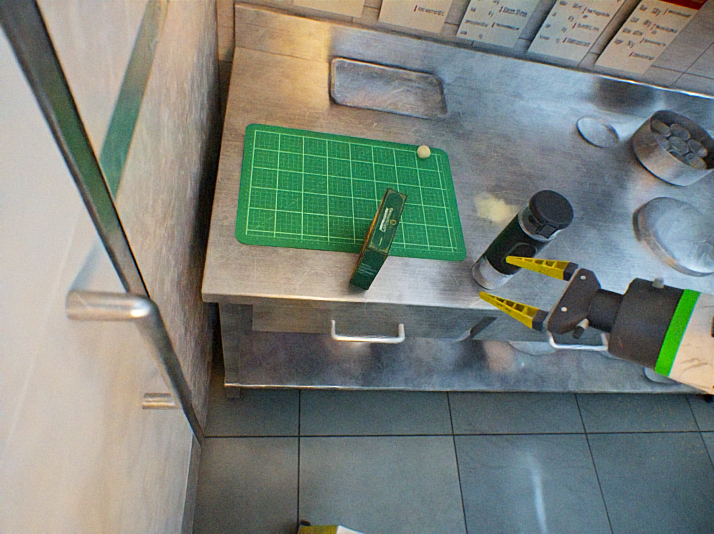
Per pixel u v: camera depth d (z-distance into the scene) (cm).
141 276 51.7
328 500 141.7
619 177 113.8
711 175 123.6
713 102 125.6
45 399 30.4
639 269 99.7
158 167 55.9
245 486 138.4
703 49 113.2
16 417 26.7
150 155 51.5
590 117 122.8
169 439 81.2
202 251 105.7
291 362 139.9
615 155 117.9
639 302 50.4
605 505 160.8
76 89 30.5
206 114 95.8
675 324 47.7
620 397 183.9
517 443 164.6
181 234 75.7
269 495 138.7
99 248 38.9
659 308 49.2
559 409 175.1
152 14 47.9
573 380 159.4
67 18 28.3
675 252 101.6
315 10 100.6
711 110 128.2
